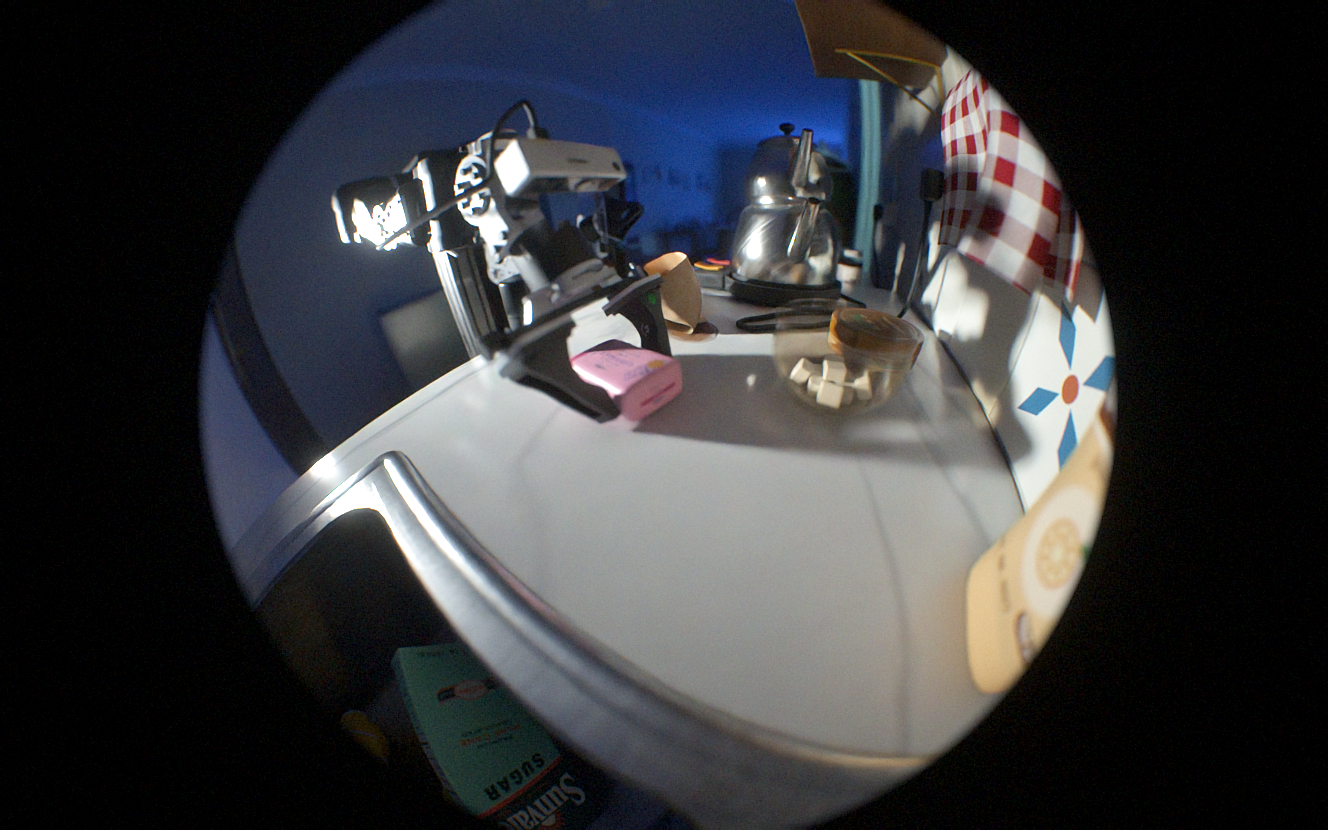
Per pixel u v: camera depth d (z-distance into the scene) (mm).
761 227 362
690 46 1574
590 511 151
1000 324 156
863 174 1217
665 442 192
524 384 172
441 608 100
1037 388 104
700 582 115
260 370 715
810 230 298
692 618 102
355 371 1574
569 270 177
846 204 1551
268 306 862
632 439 197
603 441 197
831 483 150
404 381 1956
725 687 77
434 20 519
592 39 1353
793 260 354
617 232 517
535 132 125
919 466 147
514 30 985
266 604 62
